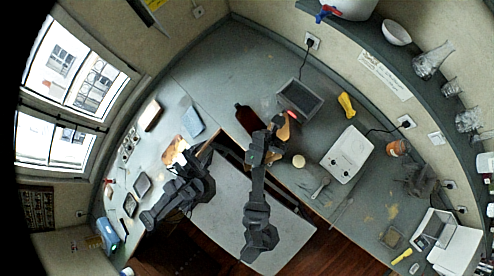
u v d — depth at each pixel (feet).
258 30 2.915
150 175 2.450
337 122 2.642
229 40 2.897
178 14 1.950
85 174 1.856
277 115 1.970
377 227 2.368
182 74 2.768
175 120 2.616
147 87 2.574
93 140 1.878
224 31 2.946
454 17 0.481
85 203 1.935
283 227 2.784
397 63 1.031
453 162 1.668
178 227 5.016
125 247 2.142
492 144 0.777
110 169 2.428
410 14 0.871
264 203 1.771
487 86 0.571
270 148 1.989
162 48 2.263
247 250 2.537
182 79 2.749
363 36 1.062
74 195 1.493
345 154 2.314
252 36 2.913
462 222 2.039
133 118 2.617
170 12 1.778
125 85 2.075
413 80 1.012
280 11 2.110
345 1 0.888
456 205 2.059
